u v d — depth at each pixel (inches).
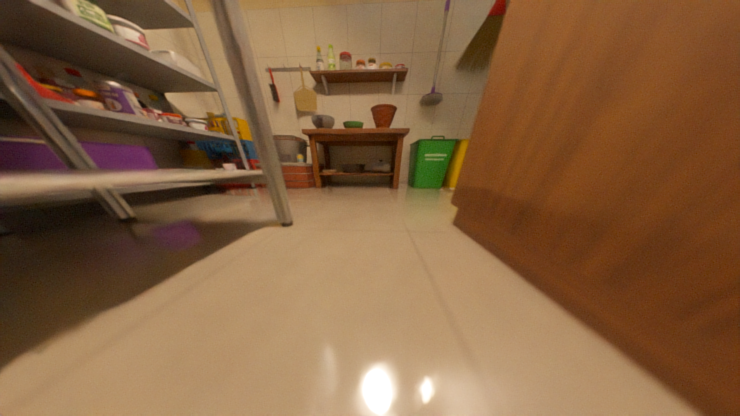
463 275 11.07
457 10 42.30
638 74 6.24
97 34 22.34
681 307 5.22
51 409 4.97
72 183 6.09
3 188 4.96
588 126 7.66
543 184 9.61
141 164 27.49
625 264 6.40
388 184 62.13
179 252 13.82
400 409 5.00
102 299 9.00
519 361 6.23
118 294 9.35
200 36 34.66
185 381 5.62
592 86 7.57
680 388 5.19
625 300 6.37
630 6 6.50
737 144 4.49
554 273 8.87
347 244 15.31
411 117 54.62
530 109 10.59
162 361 6.19
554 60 9.25
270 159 15.52
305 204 30.57
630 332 6.22
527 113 10.80
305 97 51.80
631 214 6.29
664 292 5.53
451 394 5.33
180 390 5.40
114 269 11.56
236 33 11.33
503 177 12.63
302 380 5.66
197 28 34.04
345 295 9.34
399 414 4.90
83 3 21.27
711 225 4.80
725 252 4.59
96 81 23.54
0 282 10.26
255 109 13.53
